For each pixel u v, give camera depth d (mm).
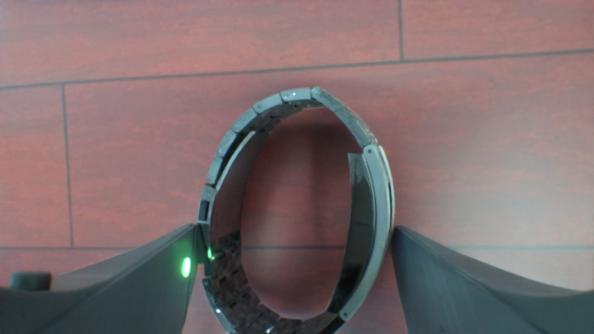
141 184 177
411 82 157
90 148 179
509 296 75
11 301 57
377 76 159
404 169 159
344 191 163
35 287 68
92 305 77
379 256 129
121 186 178
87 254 183
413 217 160
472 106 154
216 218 148
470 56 153
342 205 164
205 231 144
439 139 157
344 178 163
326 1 160
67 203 183
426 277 115
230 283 156
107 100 177
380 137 160
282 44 164
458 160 156
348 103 161
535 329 66
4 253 189
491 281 86
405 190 160
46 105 182
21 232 187
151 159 175
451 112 156
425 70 156
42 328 64
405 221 160
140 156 176
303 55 163
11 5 182
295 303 169
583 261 151
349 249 127
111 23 175
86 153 180
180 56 171
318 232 166
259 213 169
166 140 174
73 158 181
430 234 159
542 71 150
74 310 71
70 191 182
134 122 176
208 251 144
